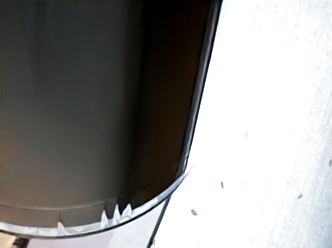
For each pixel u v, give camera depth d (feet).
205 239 5.463
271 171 5.928
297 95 6.220
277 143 6.010
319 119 6.324
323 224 6.163
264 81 6.033
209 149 5.611
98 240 1.548
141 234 5.162
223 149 5.687
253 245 5.710
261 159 5.888
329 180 6.281
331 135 6.377
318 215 6.146
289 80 6.194
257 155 5.871
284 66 6.186
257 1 6.125
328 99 6.424
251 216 5.742
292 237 5.948
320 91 6.383
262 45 6.082
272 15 6.198
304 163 6.146
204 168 5.557
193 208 5.445
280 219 5.905
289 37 6.271
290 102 6.162
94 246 1.540
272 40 6.154
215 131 5.669
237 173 5.728
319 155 6.259
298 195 6.054
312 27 6.448
